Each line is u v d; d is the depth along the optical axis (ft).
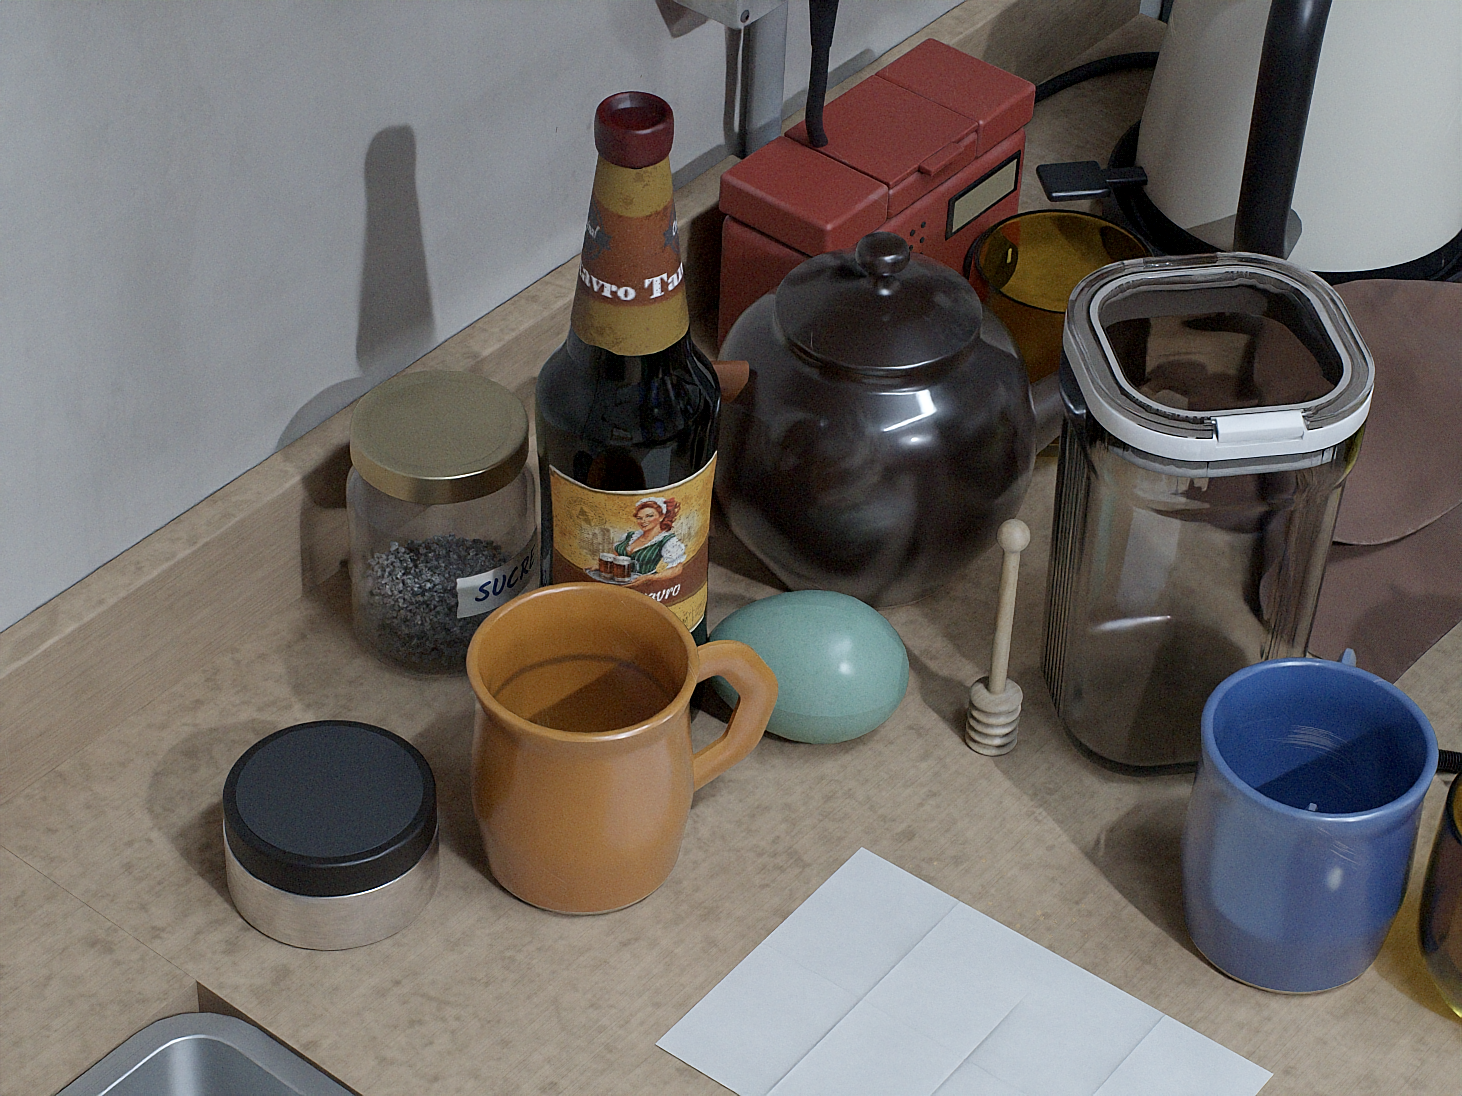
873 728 4.371
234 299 4.327
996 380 4.454
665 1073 3.995
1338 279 5.083
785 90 5.153
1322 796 4.224
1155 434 3.998
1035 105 5.583
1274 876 3.979
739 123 5.091
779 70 4.995
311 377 4.528
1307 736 4.168
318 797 4.114
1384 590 4.689
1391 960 4.173
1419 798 3.949
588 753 3.980
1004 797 4.363
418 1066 3.989
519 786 4.045
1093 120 5.556
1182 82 5.063
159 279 4.195
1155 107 5.160
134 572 4.329
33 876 4.196
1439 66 4.927
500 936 4.149
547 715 4.274
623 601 4.157
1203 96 5.025
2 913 4.148
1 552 4.184
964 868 4.265
